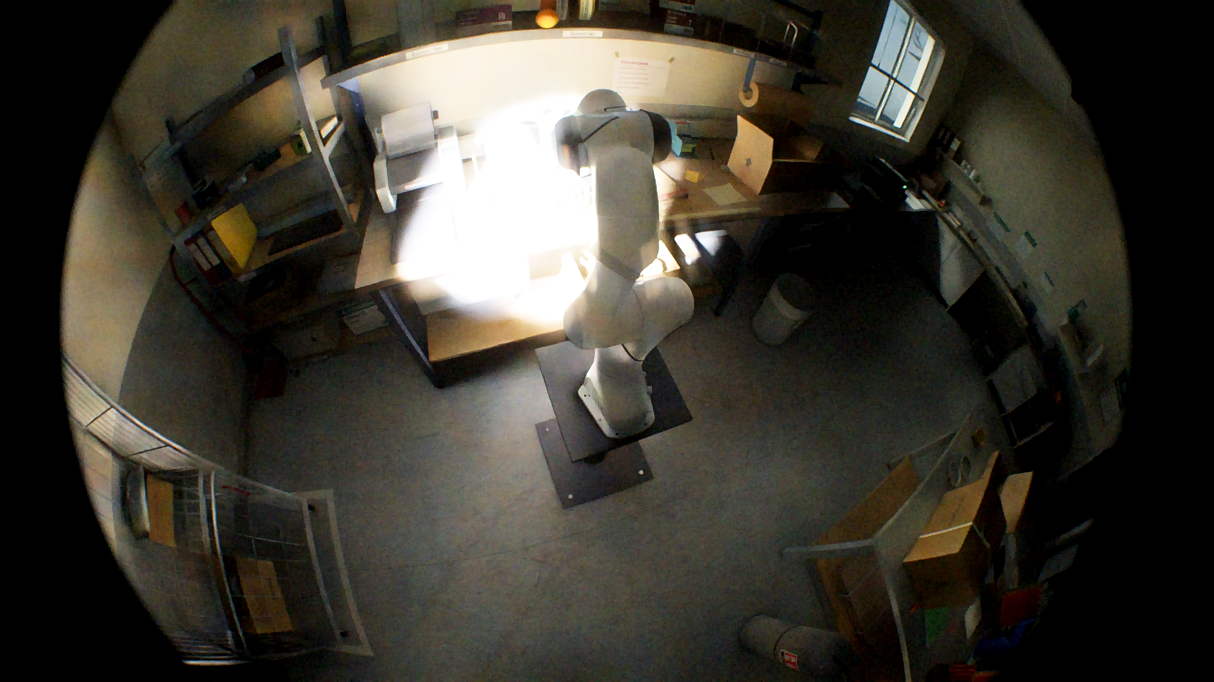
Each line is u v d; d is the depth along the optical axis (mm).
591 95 555
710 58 1341
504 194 1267
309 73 760
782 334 1914
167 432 614
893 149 2254
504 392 1750
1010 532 376
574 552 1317
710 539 1369
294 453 1363
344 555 1117
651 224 525
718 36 1042
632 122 511
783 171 1336
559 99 1369
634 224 512
